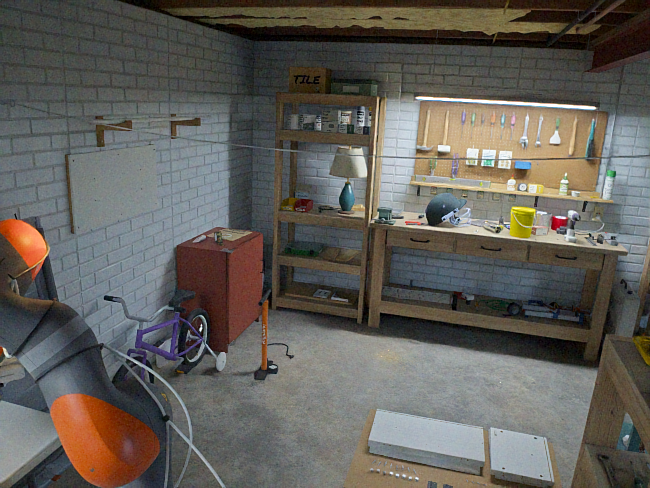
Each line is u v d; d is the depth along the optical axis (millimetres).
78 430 899
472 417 3017
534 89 3899
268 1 2943
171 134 3339
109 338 2965
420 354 3768
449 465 2558
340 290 4640
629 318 3585
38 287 2255
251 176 4711
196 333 3309
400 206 4403
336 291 4610
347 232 4590
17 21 2101
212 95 3815
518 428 2926
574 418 3040
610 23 2849
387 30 3951
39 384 942
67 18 2371
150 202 3156
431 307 4018
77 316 992
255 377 3321
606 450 1447
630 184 3871
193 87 3542
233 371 3406
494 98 3450
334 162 4108
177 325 3132
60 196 2476
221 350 3648
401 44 4078
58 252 2500
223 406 3011
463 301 4174
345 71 4254
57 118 2394
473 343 3982
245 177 4574
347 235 4597
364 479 2465
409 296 4221
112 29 2683
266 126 4553
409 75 4120
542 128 3924
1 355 1228
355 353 3738
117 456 902
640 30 2663
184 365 3012
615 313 3726
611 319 3803
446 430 2782
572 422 3000
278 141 4053
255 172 4690
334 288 4682
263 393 3168
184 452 2596
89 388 927
